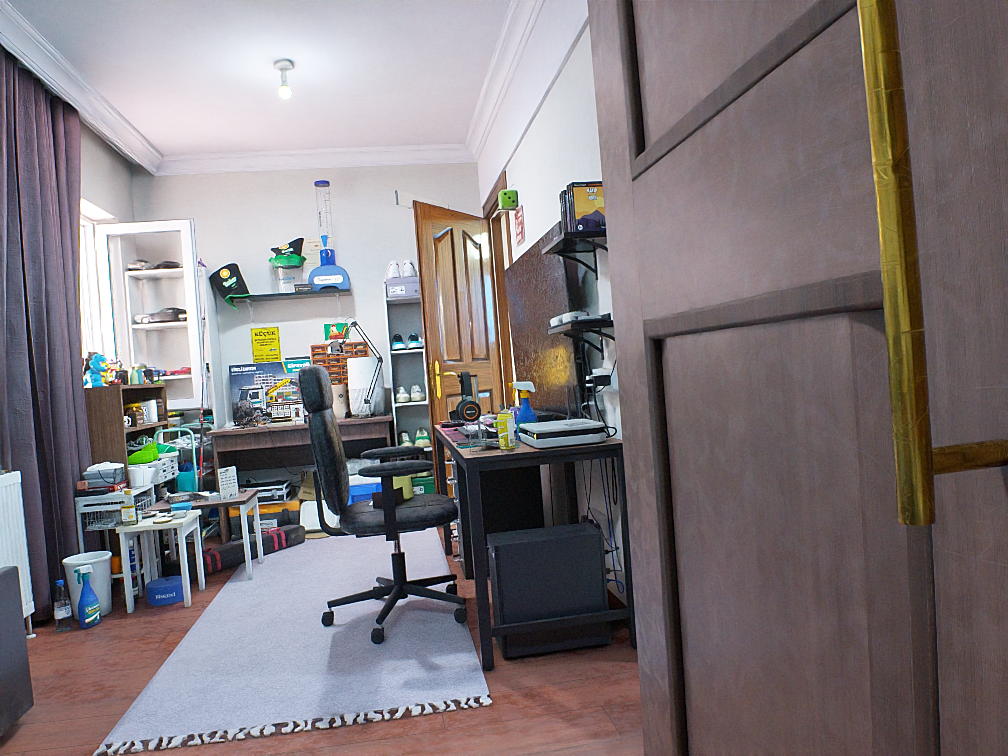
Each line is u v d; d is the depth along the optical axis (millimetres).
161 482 3931
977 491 260
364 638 2728
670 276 531
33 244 3344
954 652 276
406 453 3213
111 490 3566
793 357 379
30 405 3159
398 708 2137
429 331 4600
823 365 353
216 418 4858
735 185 423
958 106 253
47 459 3363
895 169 233
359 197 5287
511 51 3667
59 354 3449
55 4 2913
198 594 3495
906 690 314
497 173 4588
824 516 361
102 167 4505
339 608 3112
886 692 324
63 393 3452
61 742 2037
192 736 2038
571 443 2411
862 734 340
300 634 2820
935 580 284
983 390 254
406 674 2367
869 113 238
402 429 5326
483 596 2352
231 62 3634
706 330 478
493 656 2359
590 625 2471
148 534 3594
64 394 3456
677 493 557
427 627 2799
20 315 3141
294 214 5215
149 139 4632
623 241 626
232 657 2620
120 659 2681
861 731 341
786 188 370
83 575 3098
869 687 333
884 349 313
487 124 4675
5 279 3030
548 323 3169
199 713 2171
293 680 2379
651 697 646
